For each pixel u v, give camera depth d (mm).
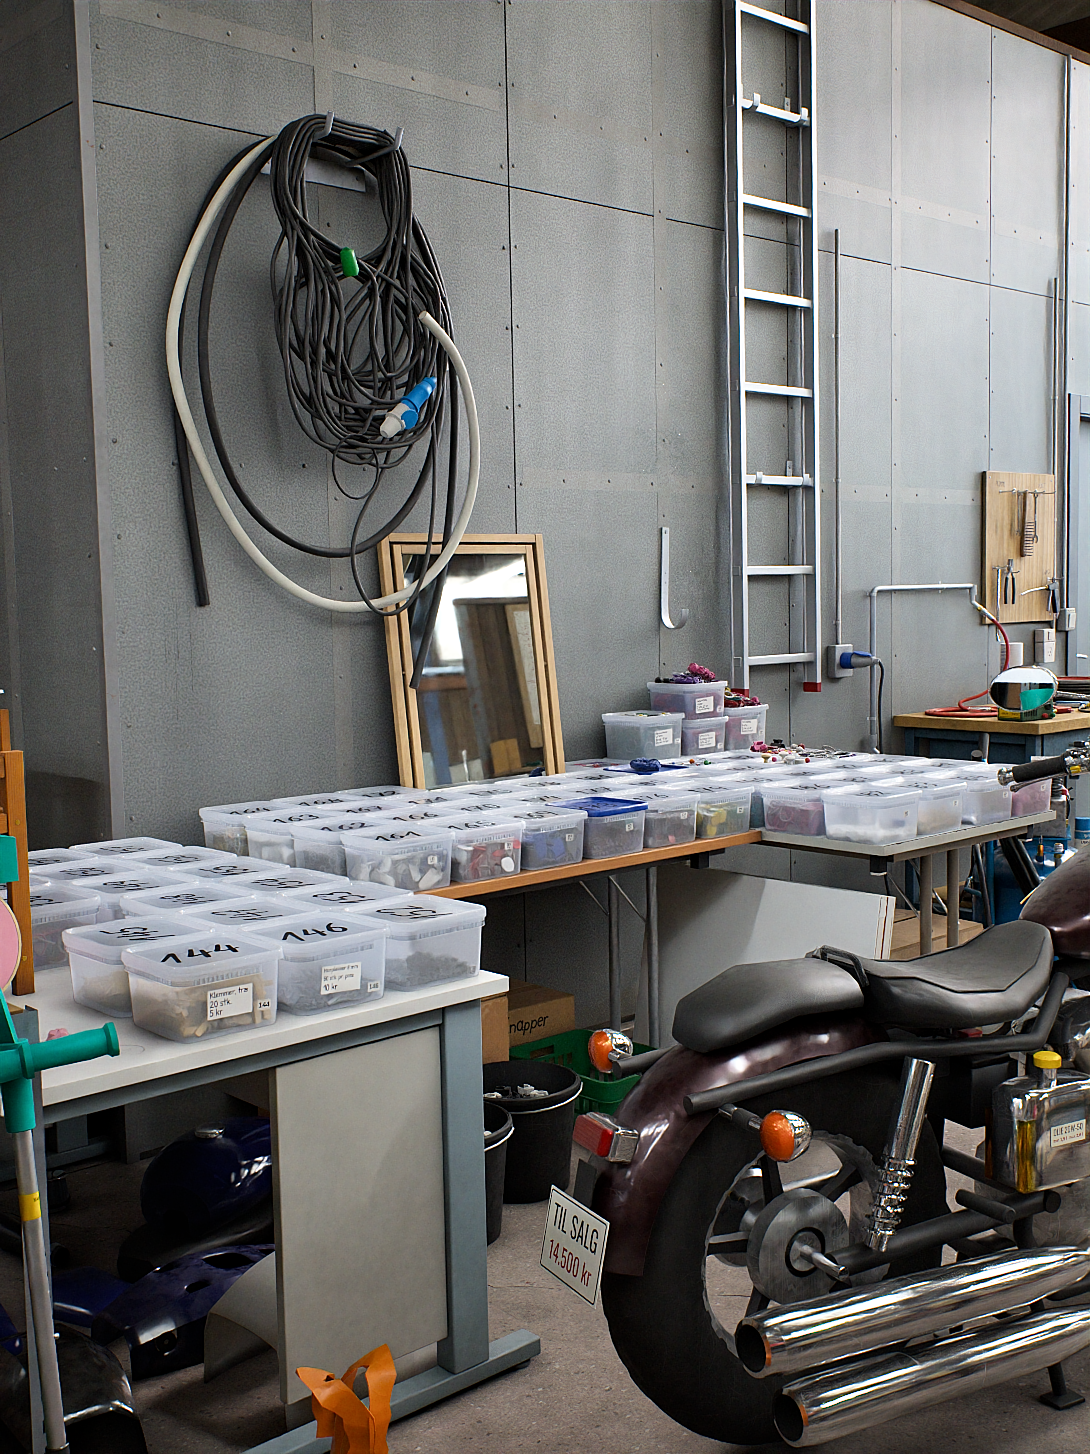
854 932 3966
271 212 3996
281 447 4052
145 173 3759
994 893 4757
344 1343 2556
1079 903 2731
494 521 4546
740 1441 2460
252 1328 2670
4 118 3930
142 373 3780
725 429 5195
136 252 3754
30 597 4028
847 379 5618
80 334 3723
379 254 4064
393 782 4350
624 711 4946
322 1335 2525
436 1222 2673
